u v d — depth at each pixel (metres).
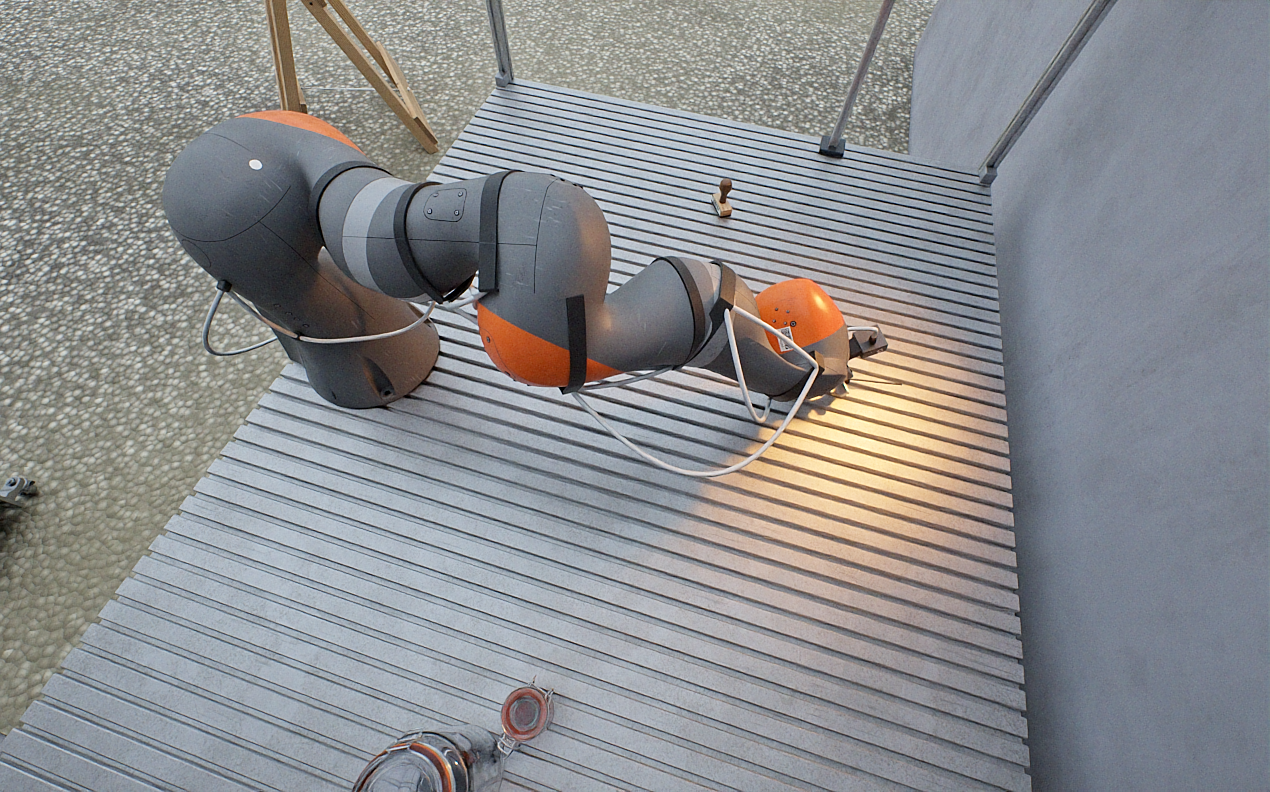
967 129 1.827
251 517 0.840
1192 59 0.887
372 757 0.696
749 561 0.821
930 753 0.700
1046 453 0.980
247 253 0.635
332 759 0.685
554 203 0.512
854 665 0.751
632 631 0.767
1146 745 0.655
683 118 1.396
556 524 0.844
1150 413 0.780
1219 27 0.848
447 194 0.547
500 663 0.744
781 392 0.721
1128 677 0.702
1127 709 0.692
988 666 0.754
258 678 0.739
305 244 0.678
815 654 0.757
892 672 0.758
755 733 0.708
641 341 0.599
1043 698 0.833
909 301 1.090
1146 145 0.940
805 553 0.840
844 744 0.703
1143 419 0.789
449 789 0.483
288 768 0.679
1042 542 0.928
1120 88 1.056
